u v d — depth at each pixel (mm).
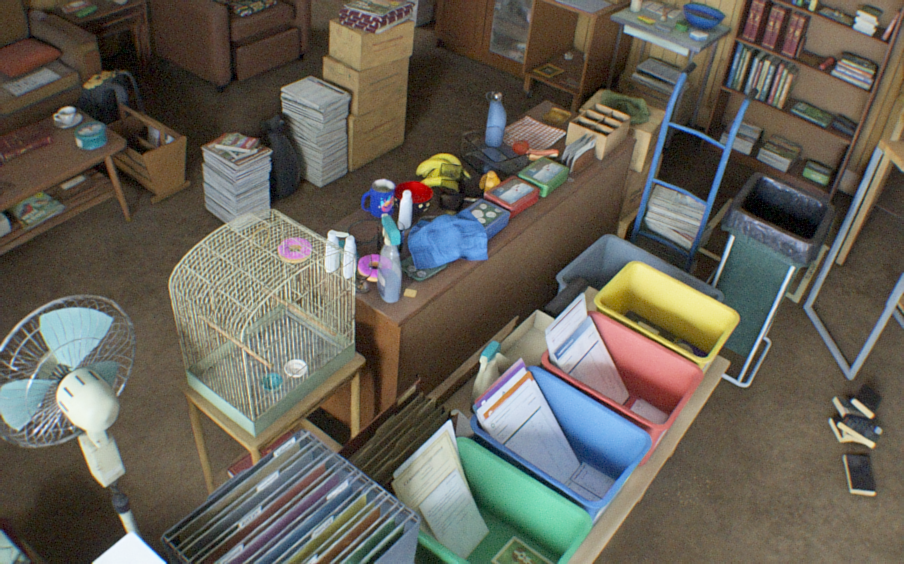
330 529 1401
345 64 3895
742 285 2967
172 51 4799
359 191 4025
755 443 2934
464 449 1896
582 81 4688
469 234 2431
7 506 2349
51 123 3467
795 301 3669
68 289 3224
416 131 4576
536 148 2986
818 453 2913
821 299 3705
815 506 2704
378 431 1857
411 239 2424
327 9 6029
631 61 5141
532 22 4710
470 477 1936
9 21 4075
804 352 3382
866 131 4329
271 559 1346
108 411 1498
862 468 2833
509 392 2018
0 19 4017
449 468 1848
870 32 3795
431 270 2347
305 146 3941
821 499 2732
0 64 3863
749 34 4266
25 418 1537
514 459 1886
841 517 2668
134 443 2643
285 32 4862
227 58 4589
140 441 2654
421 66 5305
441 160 2687
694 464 2831
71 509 2388
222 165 3501
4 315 3049
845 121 4251
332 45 3920
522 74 5278
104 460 1667
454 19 5339
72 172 3183
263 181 3634
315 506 1423
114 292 3243
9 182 3058
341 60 3918
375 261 2322
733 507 2684
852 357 3383
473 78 5230
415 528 1417
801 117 4305
